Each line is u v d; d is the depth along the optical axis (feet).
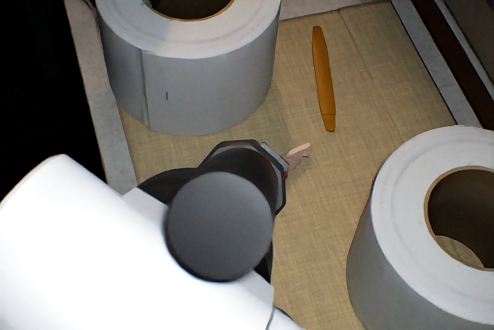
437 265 1.570
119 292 0.779
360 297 1.804
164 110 2.030
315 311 1.874
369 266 1.689
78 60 2.263
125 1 1.924
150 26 1.882
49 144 5.434
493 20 2.037
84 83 2.216
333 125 2.174
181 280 0.810
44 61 5.598
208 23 1.898
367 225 1.672
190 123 2.074
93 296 0.773
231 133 2.149
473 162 1.719
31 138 5.451
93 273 0.778
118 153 2.089
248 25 1.905
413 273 1.558
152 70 1.895
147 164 2.071
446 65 2.352
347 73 2.302
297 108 2.215
